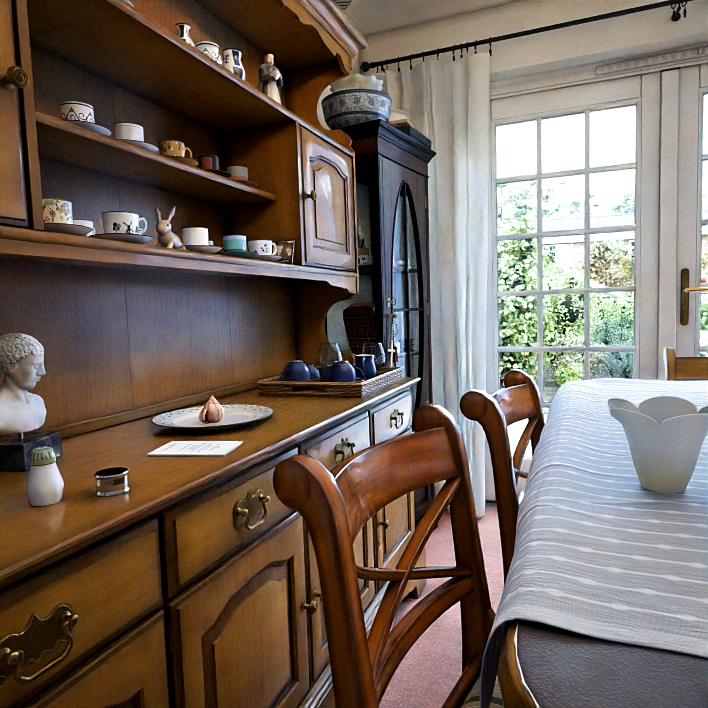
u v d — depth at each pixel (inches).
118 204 51.91
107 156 44.52
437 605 33.67
